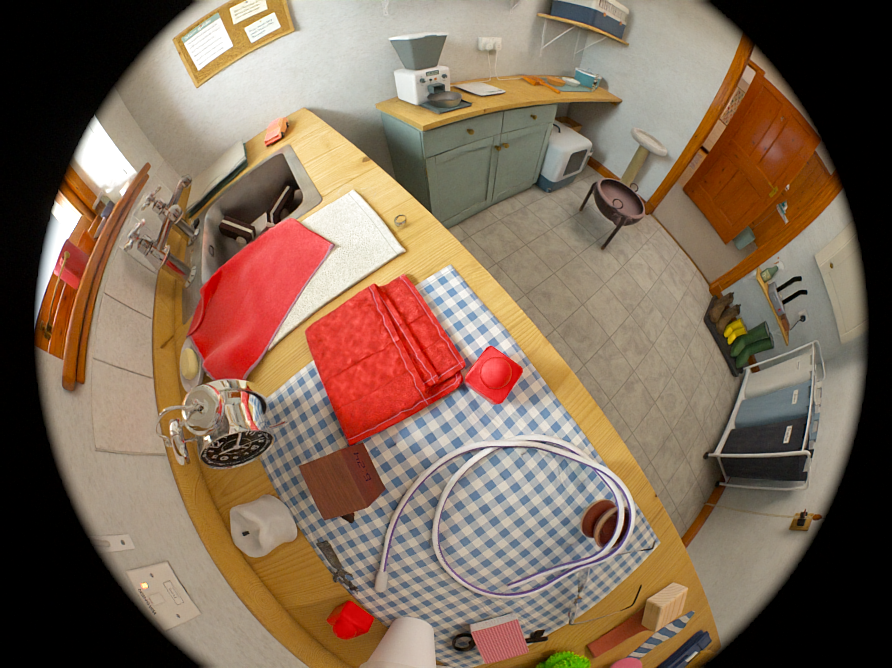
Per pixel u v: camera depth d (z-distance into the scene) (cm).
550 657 11.7
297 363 29.2
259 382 28.4
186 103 23.4
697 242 147.4
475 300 31.2
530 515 22.8
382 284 32.5
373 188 39.1
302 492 23.7
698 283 133.1
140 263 24.0
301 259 34.0
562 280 133.1
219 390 17.8
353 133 90.1
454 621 17.4
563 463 24.6
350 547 21.5
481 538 22.1
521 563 20.6
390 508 23.5
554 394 27.4
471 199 130.7
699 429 99.6
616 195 129.2
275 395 27.7
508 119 89.0
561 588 18.5
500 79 92.2
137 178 18.0
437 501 23.8
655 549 18.5
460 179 111.5
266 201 58.5
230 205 49.5
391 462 25.3
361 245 34.3
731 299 107.3
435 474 24.8
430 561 21.1
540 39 73.4
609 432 25.5
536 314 126.8
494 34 66.0
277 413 27.0
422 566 20.8
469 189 122.1
